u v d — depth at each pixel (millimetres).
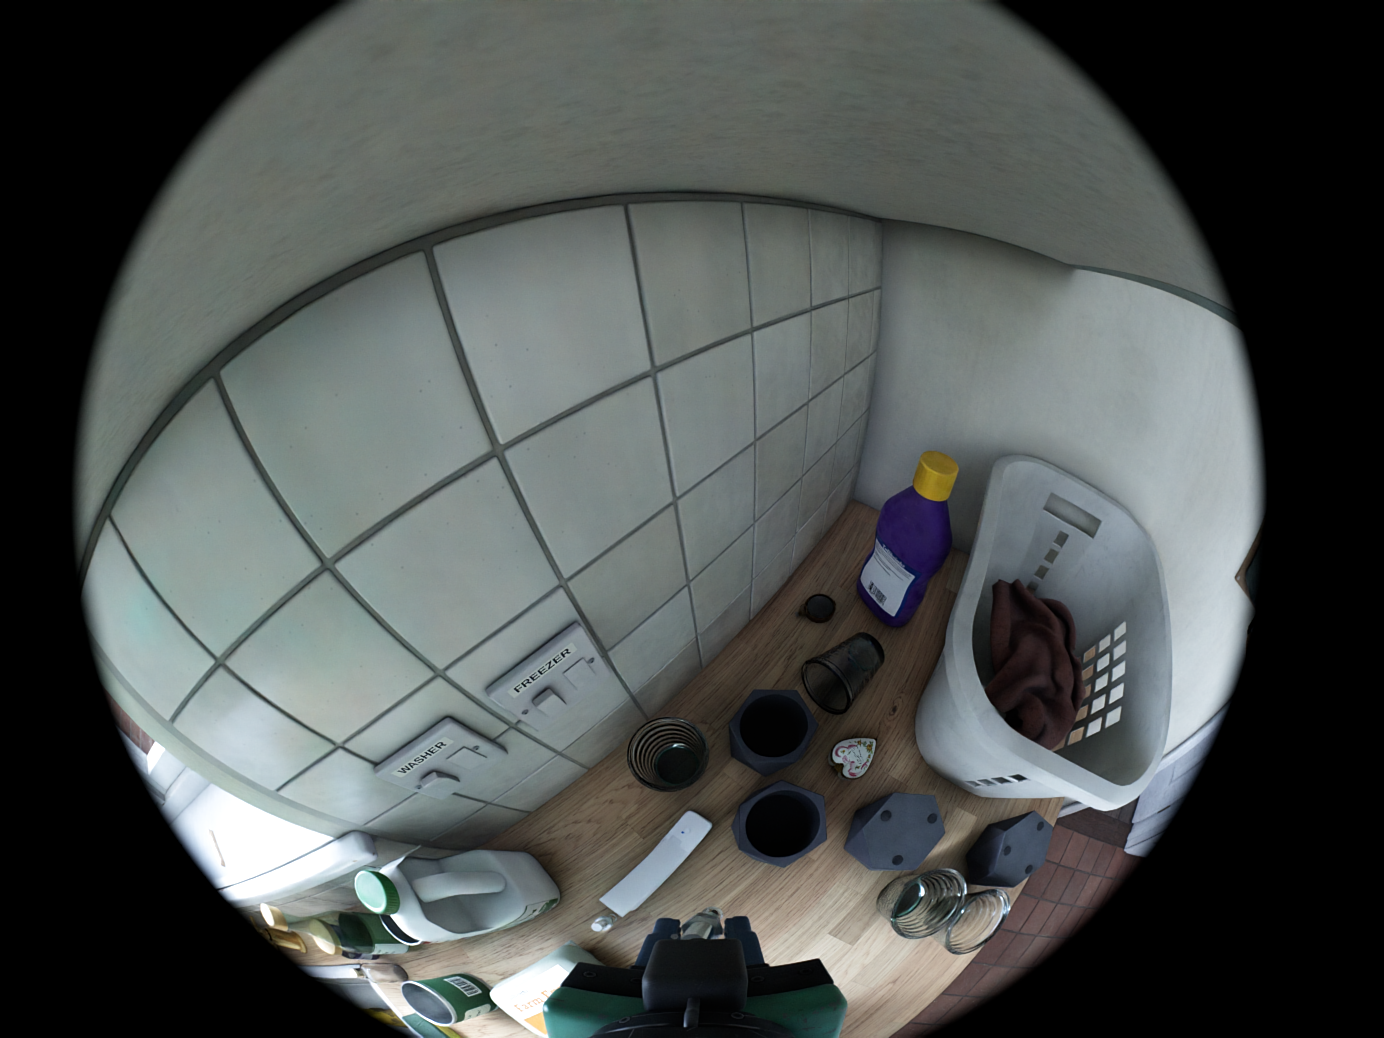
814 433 419
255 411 75
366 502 126
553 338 162
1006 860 122
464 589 179
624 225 157
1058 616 304
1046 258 216
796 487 440
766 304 262
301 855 95
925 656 418
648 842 300
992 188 62
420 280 108
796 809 301
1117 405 215
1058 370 280
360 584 133
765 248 235
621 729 383
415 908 100
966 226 217
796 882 234
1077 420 282
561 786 348
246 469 78
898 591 428
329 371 96
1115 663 175
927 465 337
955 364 410
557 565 224
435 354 126
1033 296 262
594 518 229
